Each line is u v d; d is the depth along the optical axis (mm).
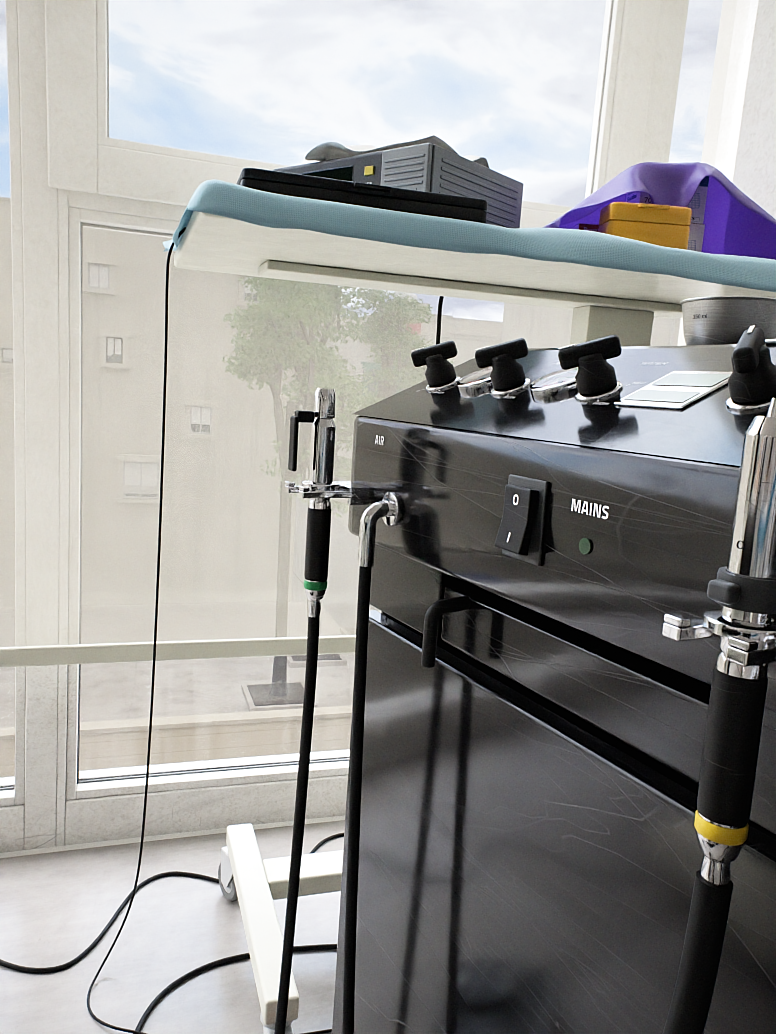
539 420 461
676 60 1538
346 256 952
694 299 640
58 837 1431
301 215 770
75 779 1429
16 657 1240
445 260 933
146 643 1296
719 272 920
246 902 1124
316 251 931
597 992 433
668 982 391
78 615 1385
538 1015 476
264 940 1052
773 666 310
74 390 1323
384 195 821
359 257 953
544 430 442
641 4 1474
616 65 1372
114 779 1477
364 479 598
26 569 1342
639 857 405
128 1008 1094
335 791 1575
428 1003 582
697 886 296
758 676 277
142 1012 1089
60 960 1173
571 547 405
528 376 557
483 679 528
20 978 1137
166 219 1320
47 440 1318
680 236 991
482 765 519
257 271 1139
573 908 447
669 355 495
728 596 269
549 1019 467
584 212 1005
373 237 794
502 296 1136
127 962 1176
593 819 432
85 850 1436
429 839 576
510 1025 499
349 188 811
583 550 396
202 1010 1097
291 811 1554
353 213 786
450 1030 558
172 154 1293
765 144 1193
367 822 659
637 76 1495
